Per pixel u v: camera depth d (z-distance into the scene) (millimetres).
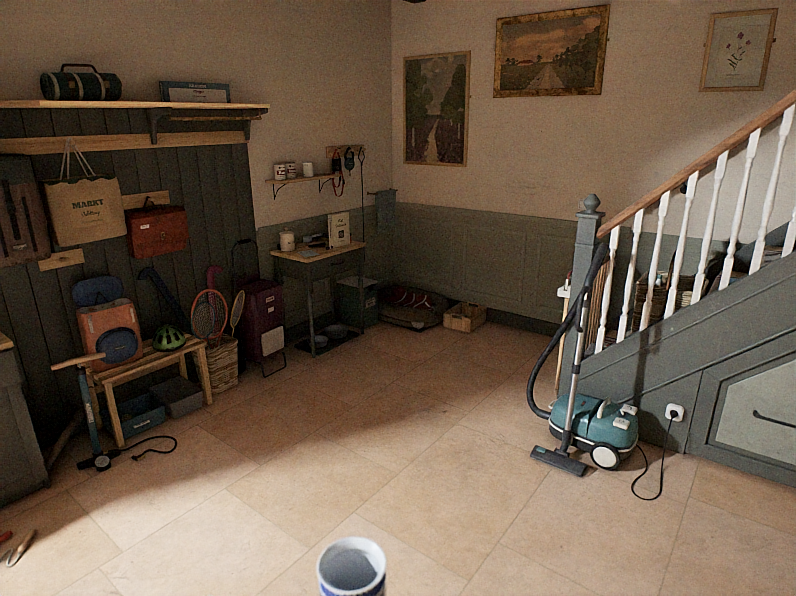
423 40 4096
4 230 2195
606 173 3498
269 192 3590
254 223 3518
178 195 3030
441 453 2651
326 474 2498
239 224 3422
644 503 2275
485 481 2438
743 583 1855
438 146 4264
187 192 3073
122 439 2704
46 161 2441
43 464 2332
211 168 3170
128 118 2717
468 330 4162
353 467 2548
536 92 3625
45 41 2347
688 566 1938
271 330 3414
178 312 3121
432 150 4311
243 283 3394
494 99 3860
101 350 2582
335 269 3728
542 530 2135
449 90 4059
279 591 1861
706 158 2196
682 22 2984
